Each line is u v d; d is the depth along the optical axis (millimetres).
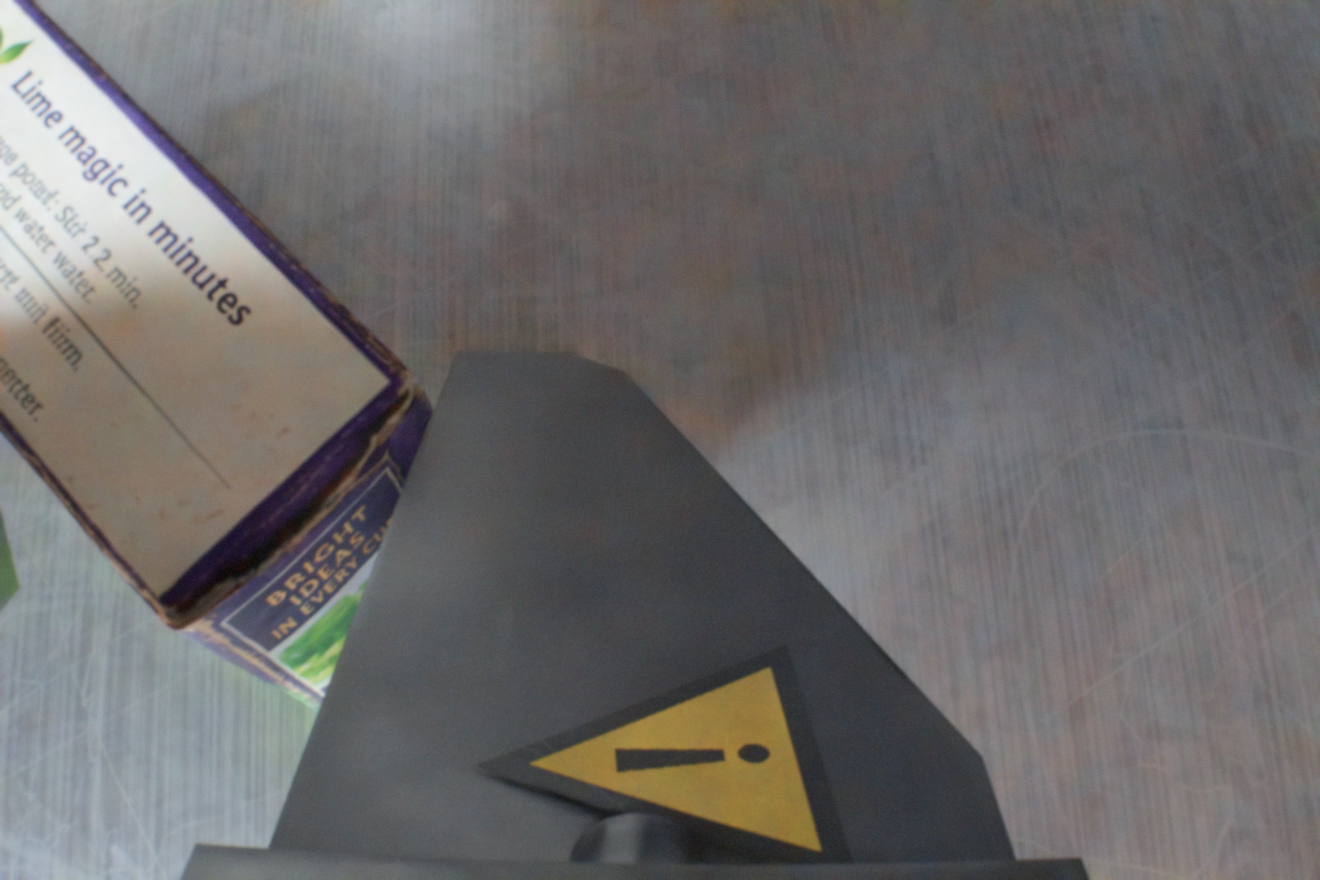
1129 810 157
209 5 198
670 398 176
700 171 188
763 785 61
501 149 189
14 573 124
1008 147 191
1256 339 181
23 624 162
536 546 83
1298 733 161
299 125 190
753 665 70
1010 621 166
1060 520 171
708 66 195
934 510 171
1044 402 177
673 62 195
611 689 68
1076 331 181
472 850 57
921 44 198
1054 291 183
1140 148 192
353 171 187
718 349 178
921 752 63
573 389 107
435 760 63
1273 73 199
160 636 162
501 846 57
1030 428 175
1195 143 193
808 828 58
